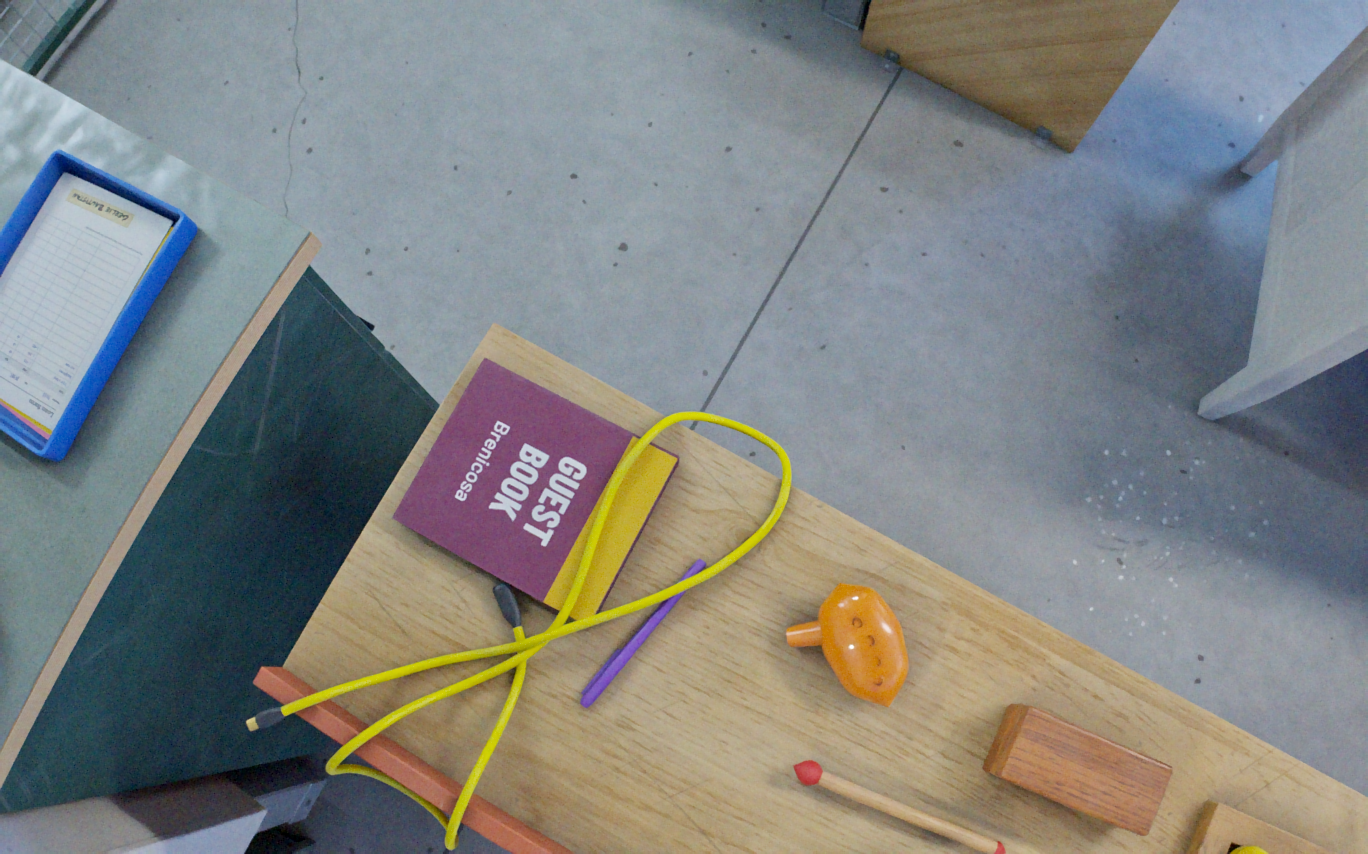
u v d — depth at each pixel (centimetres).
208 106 182.5
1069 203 177.1
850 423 166.0
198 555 86.1
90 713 78.9
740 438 165.3
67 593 69.4
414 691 71.8
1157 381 168.3
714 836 69.3
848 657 68.6
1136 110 182.8
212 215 77.6
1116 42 147.5
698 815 69.7
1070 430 165.9
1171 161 179.9
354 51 185.4
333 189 177.3
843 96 182.5
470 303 171.3
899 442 165.2
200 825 100.1
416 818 149.0
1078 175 178.7
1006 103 177.4
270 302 76.7
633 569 74.3
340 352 94.3
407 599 73.6
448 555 74.5
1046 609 158.0
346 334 93.6
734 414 166.4
